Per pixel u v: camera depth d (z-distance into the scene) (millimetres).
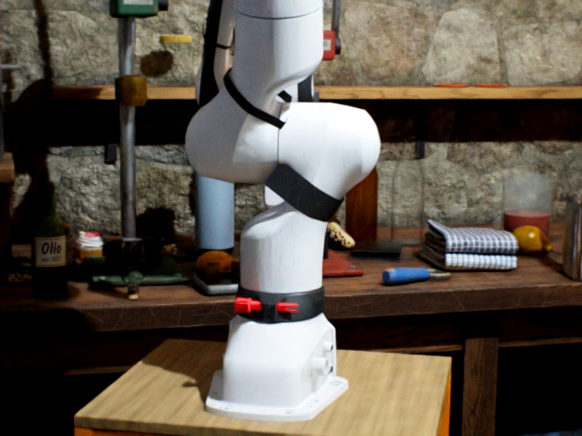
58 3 2321
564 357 2769
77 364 1821
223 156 1386
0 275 1988
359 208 2560
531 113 2640
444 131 2592
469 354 1995
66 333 1749
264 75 1324
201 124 1391
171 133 2420
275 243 1393
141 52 2377
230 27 1560
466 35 2565
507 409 2750
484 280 1988
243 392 1351
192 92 2254
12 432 2433
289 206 1390
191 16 2392
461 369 2007
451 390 2056
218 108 1380
